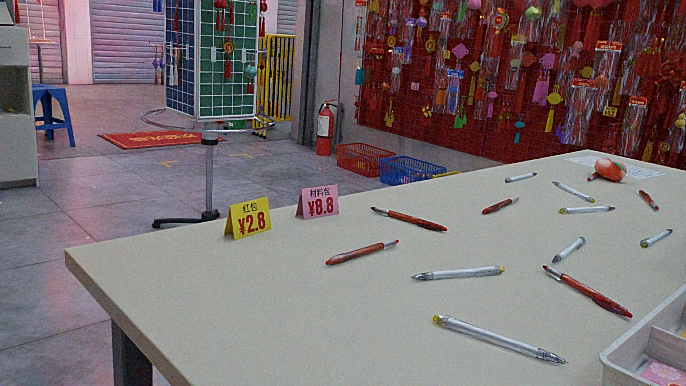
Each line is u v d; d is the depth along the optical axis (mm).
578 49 2949
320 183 3826
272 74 5110
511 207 1041
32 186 3248
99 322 1924
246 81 2493
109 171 3673
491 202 1062
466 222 935
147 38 7940
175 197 3277
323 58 4730
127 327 566
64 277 2215
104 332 1868
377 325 586
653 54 2662
